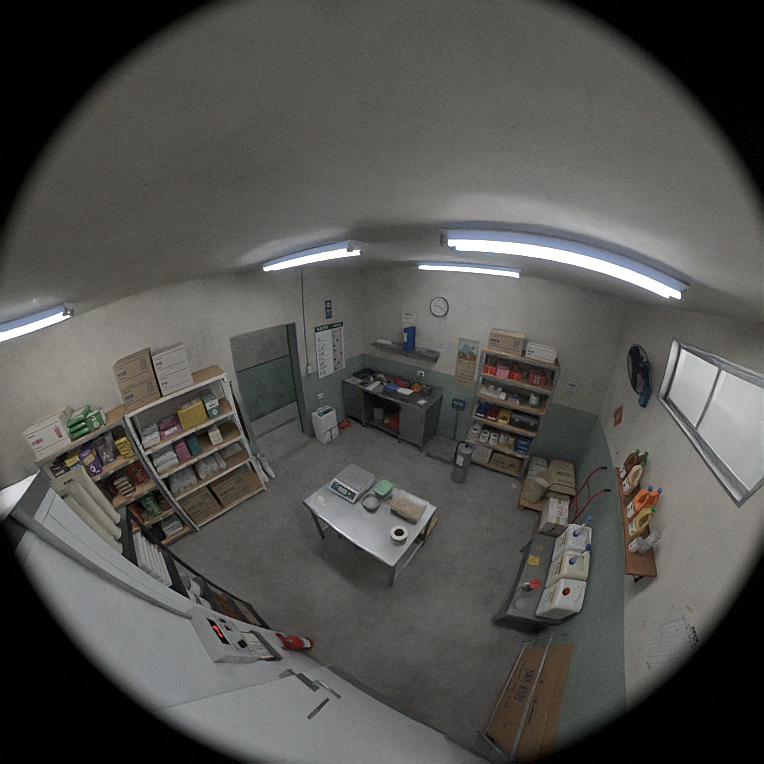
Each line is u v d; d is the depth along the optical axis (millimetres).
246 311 2425
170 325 1632
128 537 288
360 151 277
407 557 1941
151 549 440
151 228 286
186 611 246
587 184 200
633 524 529
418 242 1269
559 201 331
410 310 3655
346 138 228
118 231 177
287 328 3240
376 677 579
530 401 2672
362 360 4589
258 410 4277
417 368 3929
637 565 316
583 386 2372
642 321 1250
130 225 196
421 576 1707
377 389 3780
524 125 128
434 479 3071
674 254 183
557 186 267
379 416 4225
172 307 1600
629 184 116
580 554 917
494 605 1229
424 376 3896
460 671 571
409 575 1726
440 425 4007
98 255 186
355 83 94
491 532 2141
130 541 284
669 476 486
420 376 3943
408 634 1058
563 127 94
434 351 3627
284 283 2766
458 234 863
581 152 124
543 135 132
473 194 451
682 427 490
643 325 1231
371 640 989
